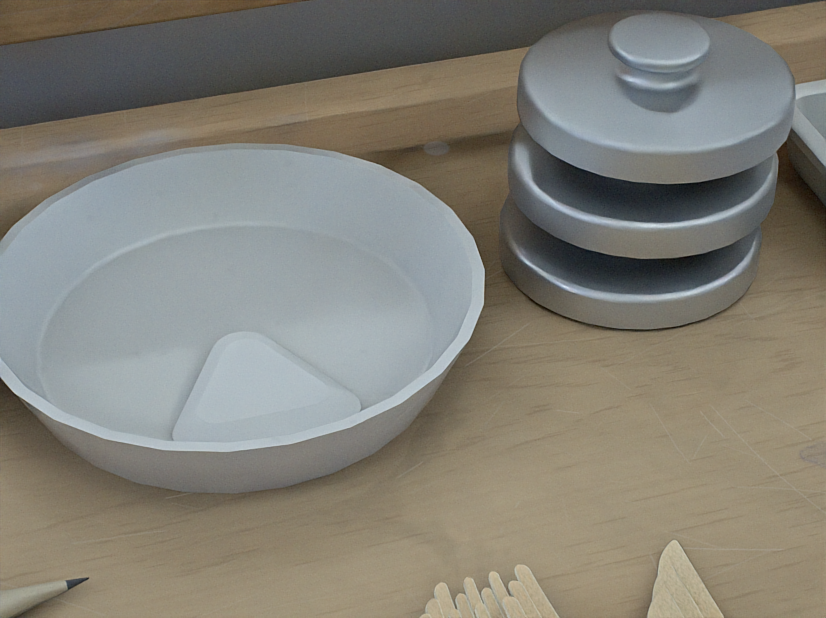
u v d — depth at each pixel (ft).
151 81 1.919
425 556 1.329
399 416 1.384
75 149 1.760
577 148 1.452
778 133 1.468
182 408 1.440
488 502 1.373
